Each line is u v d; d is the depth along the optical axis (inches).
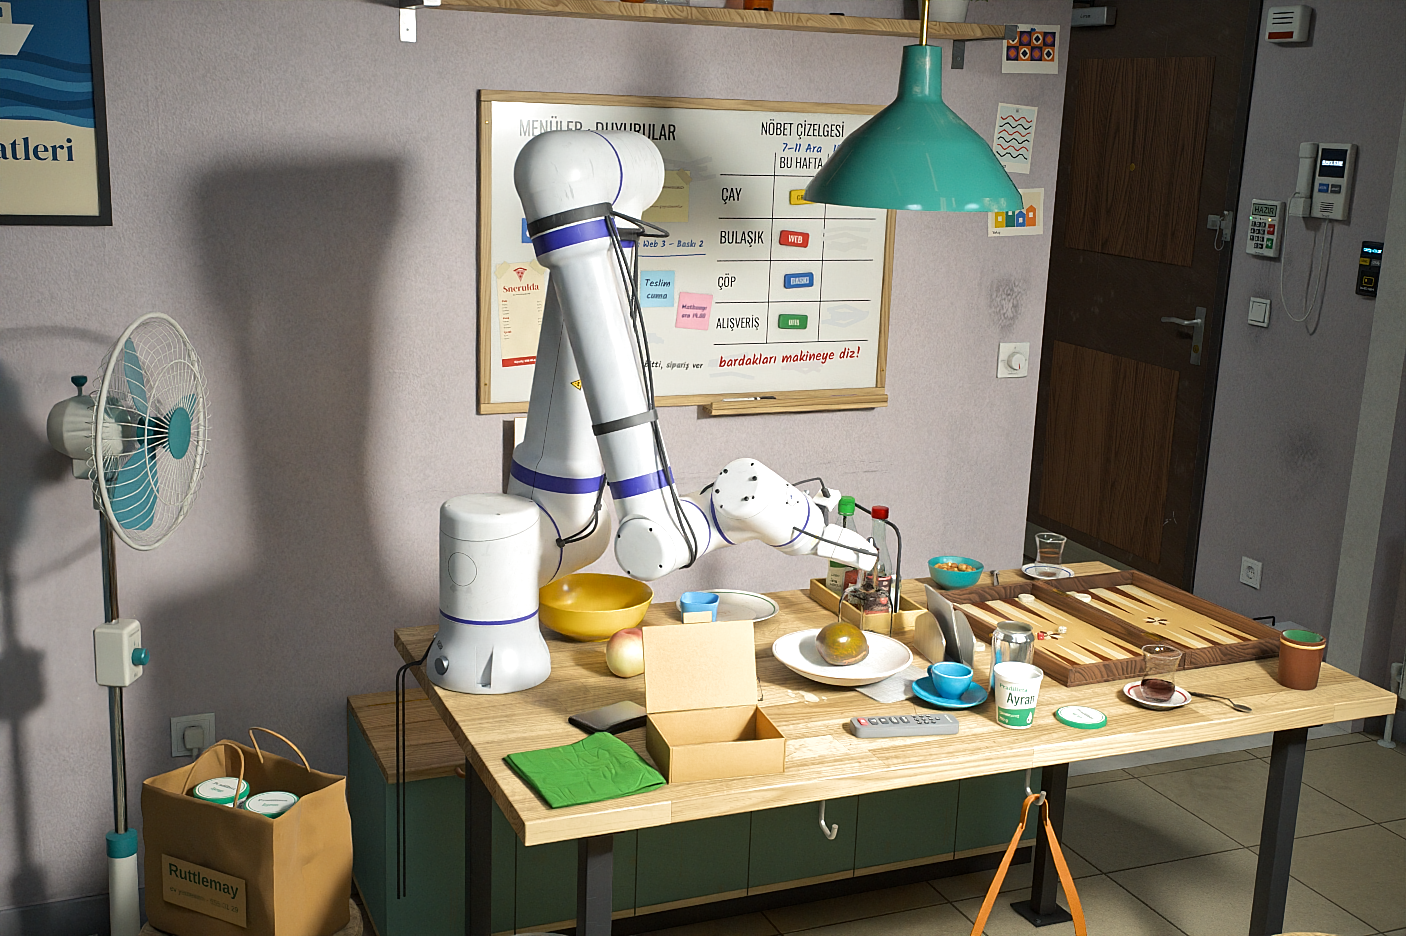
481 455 127.18
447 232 121.93
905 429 142.47
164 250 114.18
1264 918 106.66
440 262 122.25
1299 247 182.08
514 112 121.36
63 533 115.95
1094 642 109.31
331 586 124.79
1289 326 184.19
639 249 127.94
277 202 116.47
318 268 118.72
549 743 89.47
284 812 87.25
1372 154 171.64
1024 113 139.70
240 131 114.34
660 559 91.38
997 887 92.81
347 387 121.65
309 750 127.22
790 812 128.01
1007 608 116.04
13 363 111.99
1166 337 204.15
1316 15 177.92
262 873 84.91
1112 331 214.26
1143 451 209.51
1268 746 169.40
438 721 122.15
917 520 145.26
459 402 125.44
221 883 86.23
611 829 81.64
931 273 139.78
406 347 122.74
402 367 122.98
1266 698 100.83
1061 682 101.71
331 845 89.38
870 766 88.01
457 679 96.32
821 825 87.93
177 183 113.48
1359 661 172.25
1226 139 192.06
